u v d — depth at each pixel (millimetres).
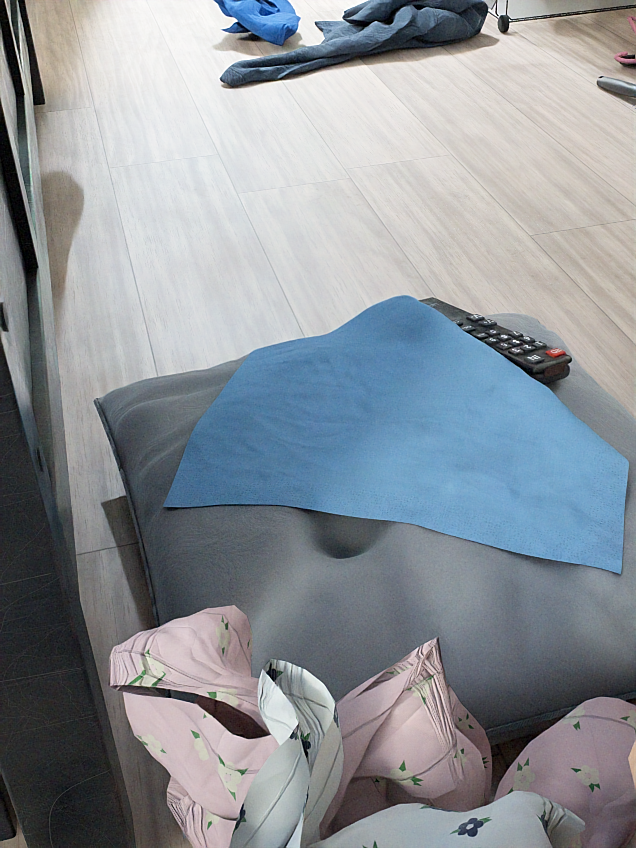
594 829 612
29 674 546
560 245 1402
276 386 885
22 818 613
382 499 758
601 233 1426
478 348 856
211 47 2188
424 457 783
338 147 1714
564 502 755
